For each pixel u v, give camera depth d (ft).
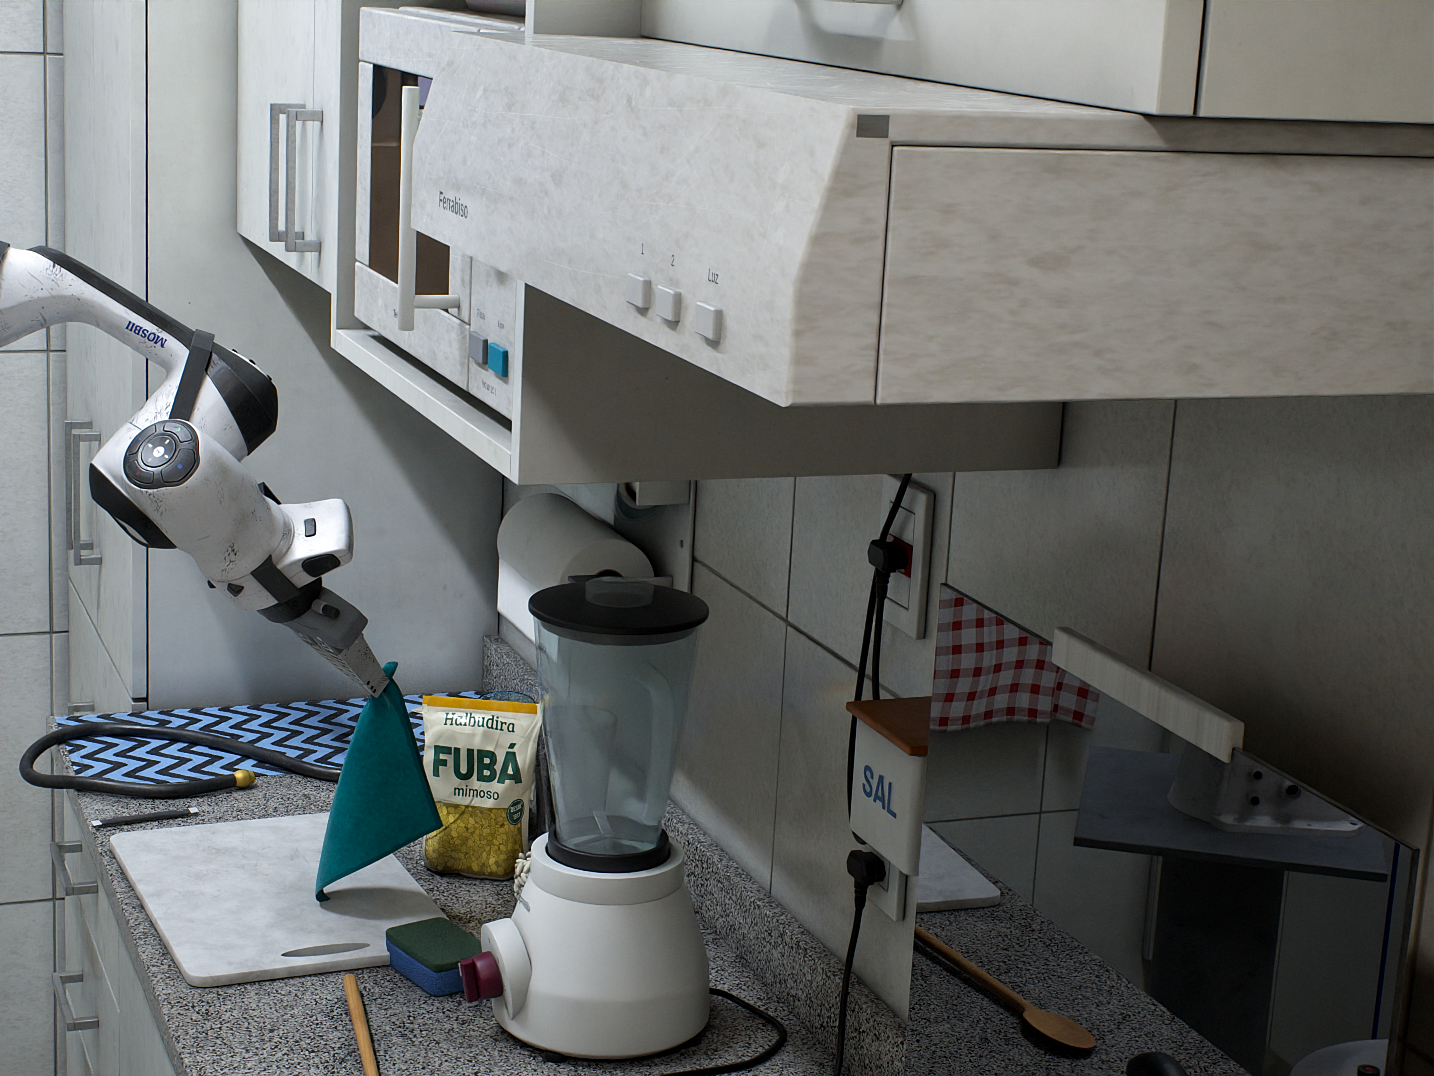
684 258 3.579
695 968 6.935
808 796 7.233
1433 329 3.599
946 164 3.253
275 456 9.638
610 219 3.875
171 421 6.837
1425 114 3.448
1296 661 4.923
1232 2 3.295
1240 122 3.401
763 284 3.308
